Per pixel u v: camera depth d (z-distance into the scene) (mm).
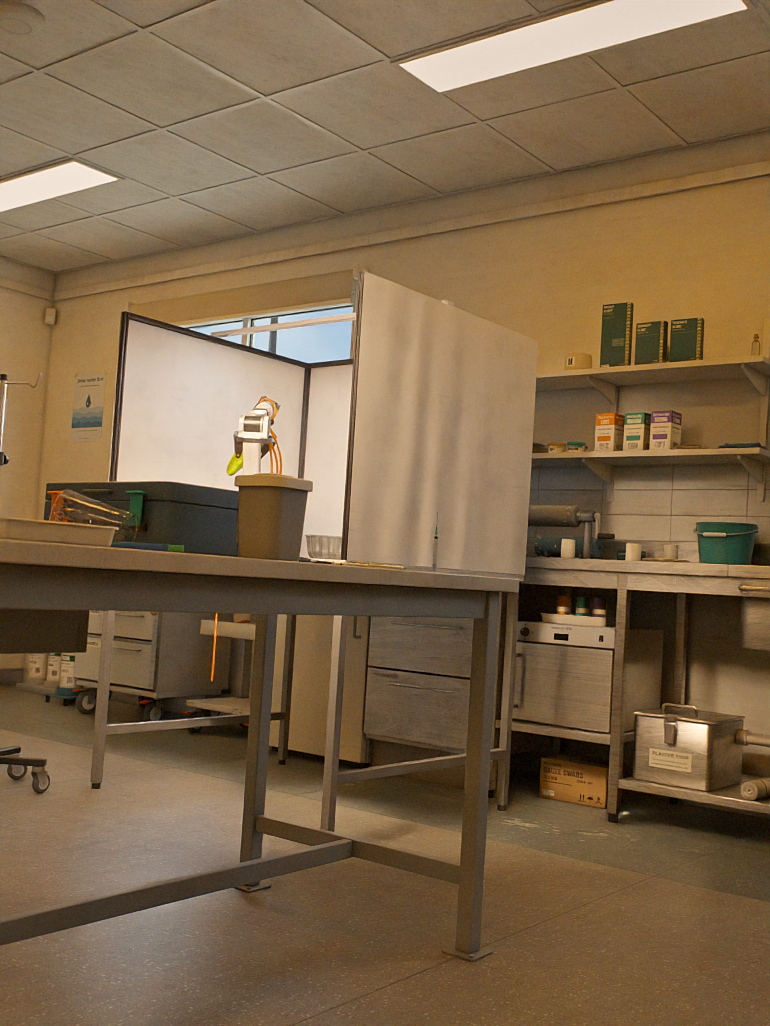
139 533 1906
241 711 5079
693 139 4405
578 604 4132
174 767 4332
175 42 3858
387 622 4451
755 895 2958
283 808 3694
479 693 2362
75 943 2260
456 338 3590
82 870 2800
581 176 4753
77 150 4925
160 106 4401
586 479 4616
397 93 4154
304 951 2297
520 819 3751
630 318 4301
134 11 3661
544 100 4136
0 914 2415
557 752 4512
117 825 3308
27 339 6883
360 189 5198
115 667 5511
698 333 4119
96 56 4002
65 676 6062
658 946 2473
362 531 3230
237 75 4085
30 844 3025
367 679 4488
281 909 2576
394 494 3346
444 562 3559
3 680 6765
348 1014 1978
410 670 4362
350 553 3189
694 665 4263
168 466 4110
